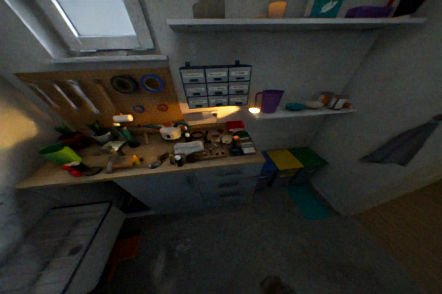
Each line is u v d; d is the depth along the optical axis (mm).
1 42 602
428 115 662
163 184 822
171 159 710
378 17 625
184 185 867
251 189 1064
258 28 627
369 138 918
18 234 644
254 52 767
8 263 595
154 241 1098
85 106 840
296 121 1212
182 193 948
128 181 747
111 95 813
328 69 900
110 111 885
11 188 655
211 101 806
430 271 908
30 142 755
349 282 875
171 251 1038
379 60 803
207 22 509
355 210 1092
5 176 643
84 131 990
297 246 1045
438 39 601
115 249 1056
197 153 829
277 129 1254
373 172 929
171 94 858
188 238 1110
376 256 982
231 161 758
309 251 1016
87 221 900
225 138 958
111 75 737
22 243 629
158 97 861
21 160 707
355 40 793
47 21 646
